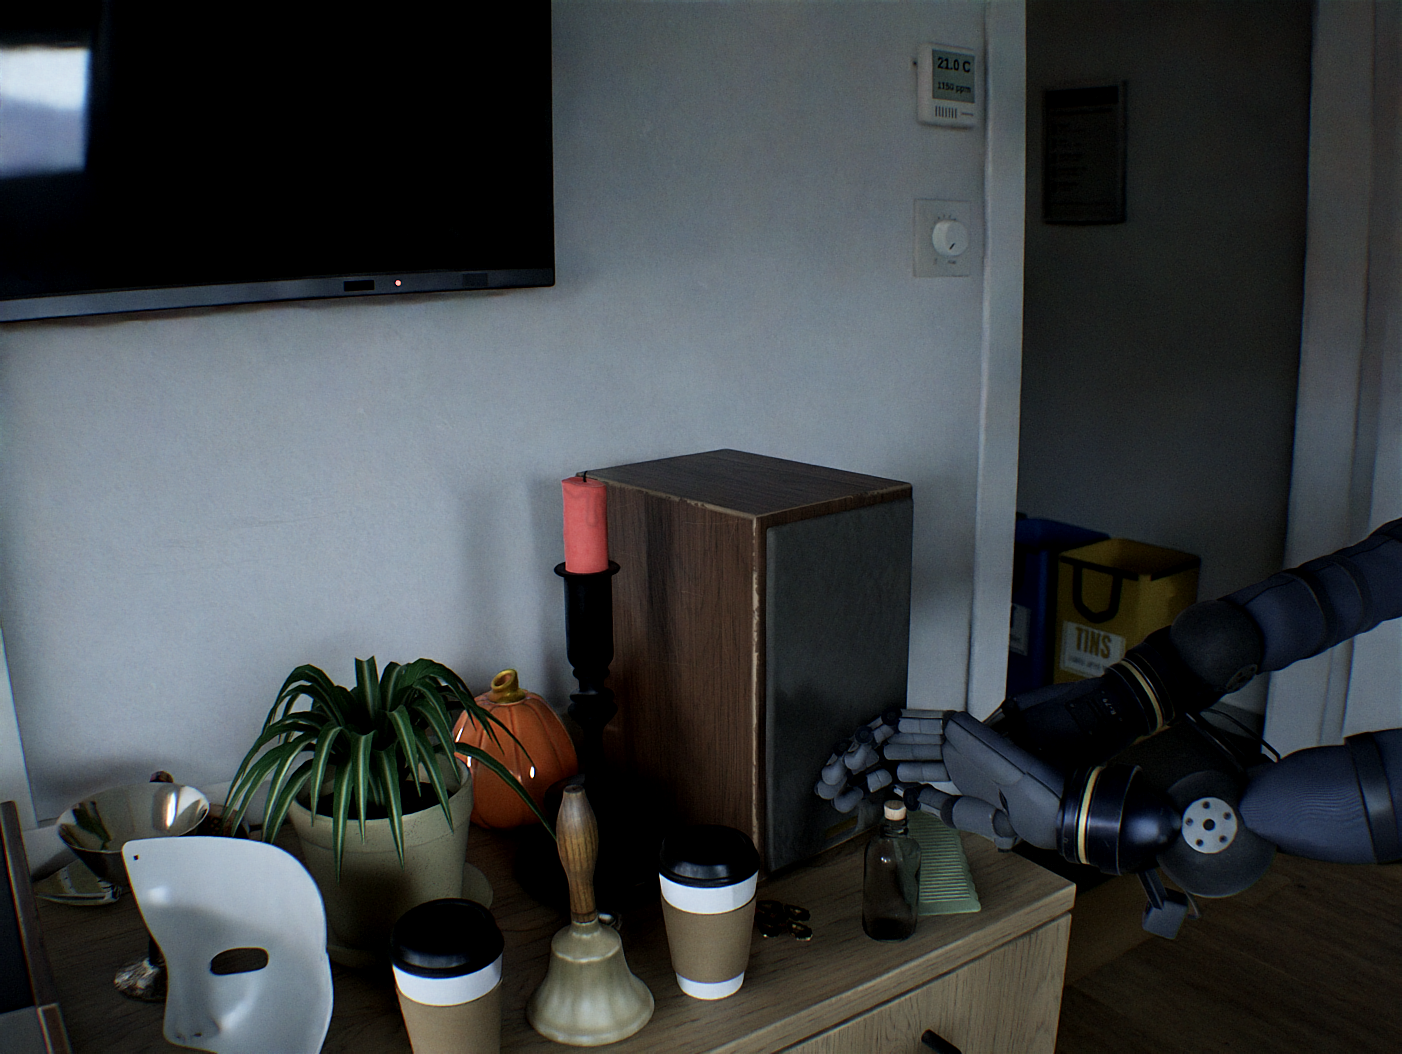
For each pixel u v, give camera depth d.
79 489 0.865
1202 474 2.660
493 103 0.938
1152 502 2.789
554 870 0.878
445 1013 0.630
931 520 1.389
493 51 0.929
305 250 0.875
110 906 0.839
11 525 0.839
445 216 0.934
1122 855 0.651
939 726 0.731
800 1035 0.743
